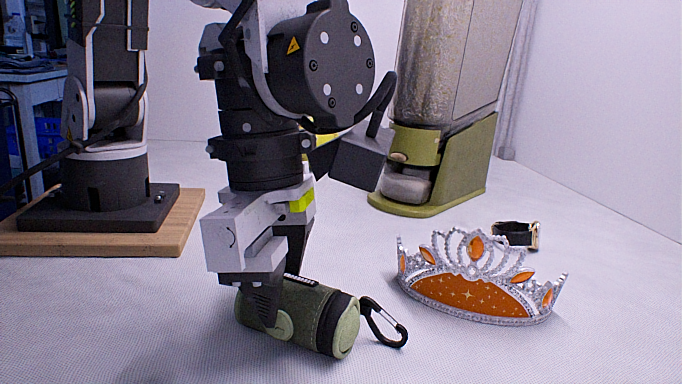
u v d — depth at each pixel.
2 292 0.406
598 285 0.508
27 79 1.999
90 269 0.456
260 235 0.303
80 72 0.472
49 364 0.325
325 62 0.260
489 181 0.897
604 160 0.800
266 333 0.367
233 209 0.277
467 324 0.414
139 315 0.389
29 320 0.371
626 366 0.374
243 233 0.269
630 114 0.745
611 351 0.392
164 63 0.972
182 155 0.907
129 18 0.467
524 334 0.406
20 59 2.397
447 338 0.392
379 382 0.334
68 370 0.321
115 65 0.481
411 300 0.447
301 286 0.356
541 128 0.988
